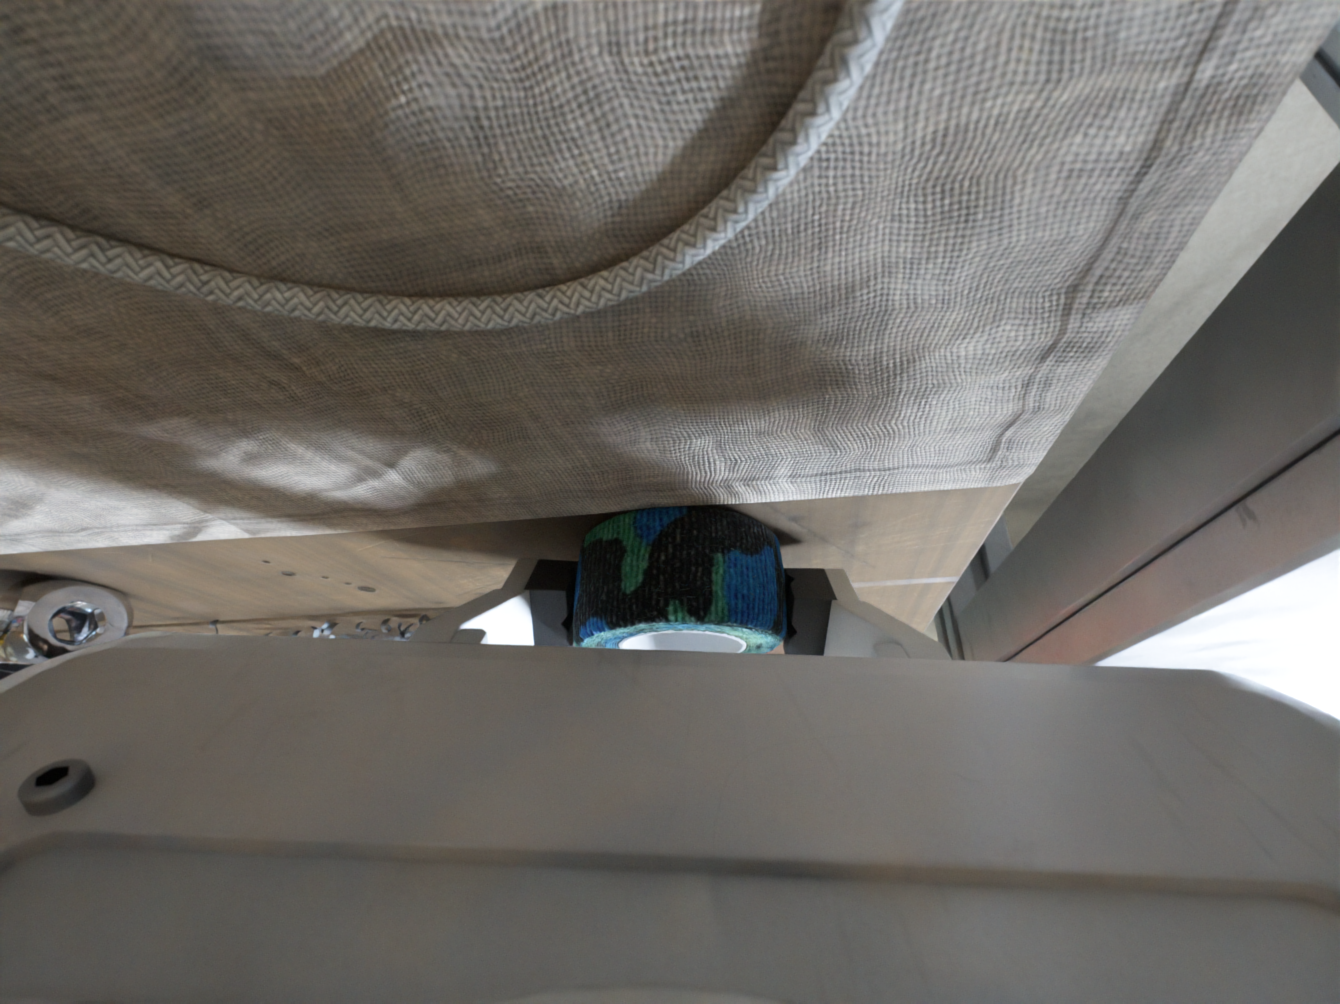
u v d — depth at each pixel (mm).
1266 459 110
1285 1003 55
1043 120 54
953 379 87
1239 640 150
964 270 69
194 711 82
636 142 56
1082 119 54
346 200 62
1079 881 64
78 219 63
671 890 63
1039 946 59
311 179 59
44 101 52
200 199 61
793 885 64
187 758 75
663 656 96
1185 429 131
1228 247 1083
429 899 62
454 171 59
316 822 67
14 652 160
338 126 54
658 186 60
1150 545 146
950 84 51
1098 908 63
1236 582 117
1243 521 114
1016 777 75
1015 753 79
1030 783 74
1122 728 83
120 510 130
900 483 116
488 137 55
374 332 79
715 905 62
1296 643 153
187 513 131
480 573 167
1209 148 56
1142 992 56
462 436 102
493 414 96
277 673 89
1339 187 92
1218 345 119
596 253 68
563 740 79
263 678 88
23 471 114
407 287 72
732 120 54
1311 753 80
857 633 124
